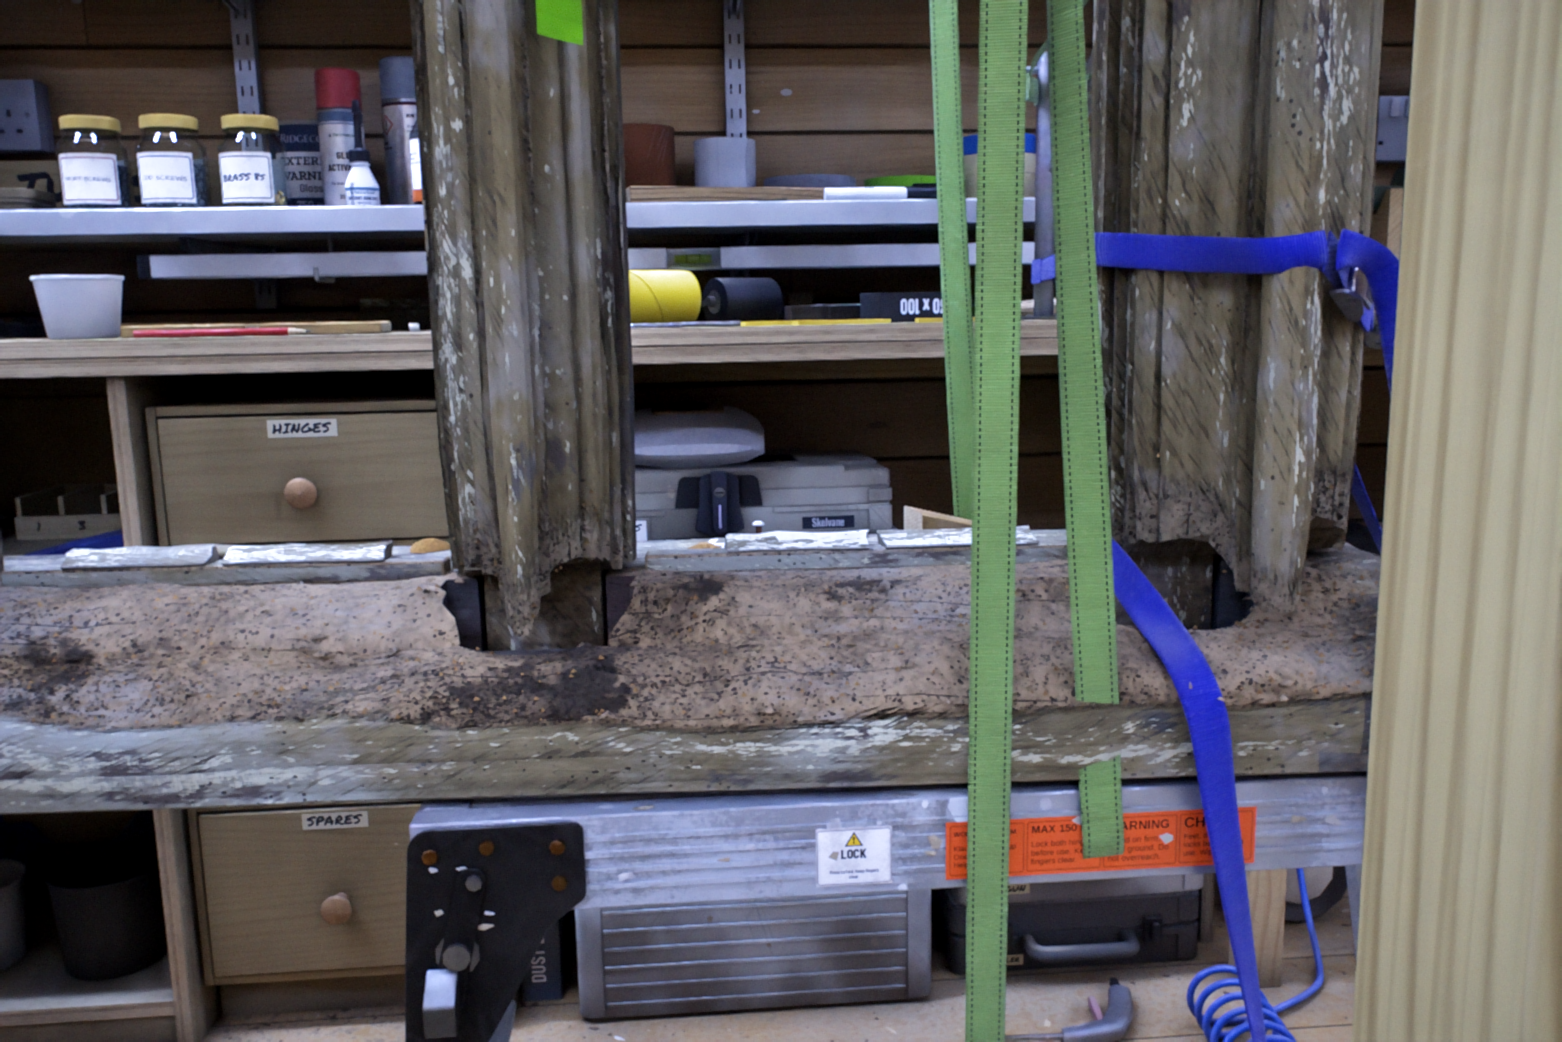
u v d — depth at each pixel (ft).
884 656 2.511
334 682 2.491
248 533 4.343
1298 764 2.478
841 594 2.651
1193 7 2.462
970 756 2.428
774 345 4.273
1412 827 0.669
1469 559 0.613
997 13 2.198
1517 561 0.578
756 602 2.626
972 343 3.237
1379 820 0.701
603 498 2.637
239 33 5.418
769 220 4.617
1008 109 2.222
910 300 4.521
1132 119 2.603
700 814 2.422
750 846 2.437
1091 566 2.380
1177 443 2.609
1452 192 0.617
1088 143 2.215
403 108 5.179
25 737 2.362
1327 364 2.587
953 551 2.813
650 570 2.794
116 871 4.969
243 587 2.756
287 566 2.770
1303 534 2.450
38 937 5.012
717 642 2.553
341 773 2.416
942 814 2.464
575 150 2.485
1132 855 2.507
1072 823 2.485
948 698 2.430
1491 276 0.590
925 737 2.419
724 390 5.915
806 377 5.876
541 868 2.397
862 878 2.467
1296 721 2.455
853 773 2.441
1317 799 2.523
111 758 2.373
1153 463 2.634
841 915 4.691
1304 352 2.387
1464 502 0.615
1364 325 2.583
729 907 4.640
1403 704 0.673
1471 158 0.601
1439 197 0.627
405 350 4.170
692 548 2.956
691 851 2.429
